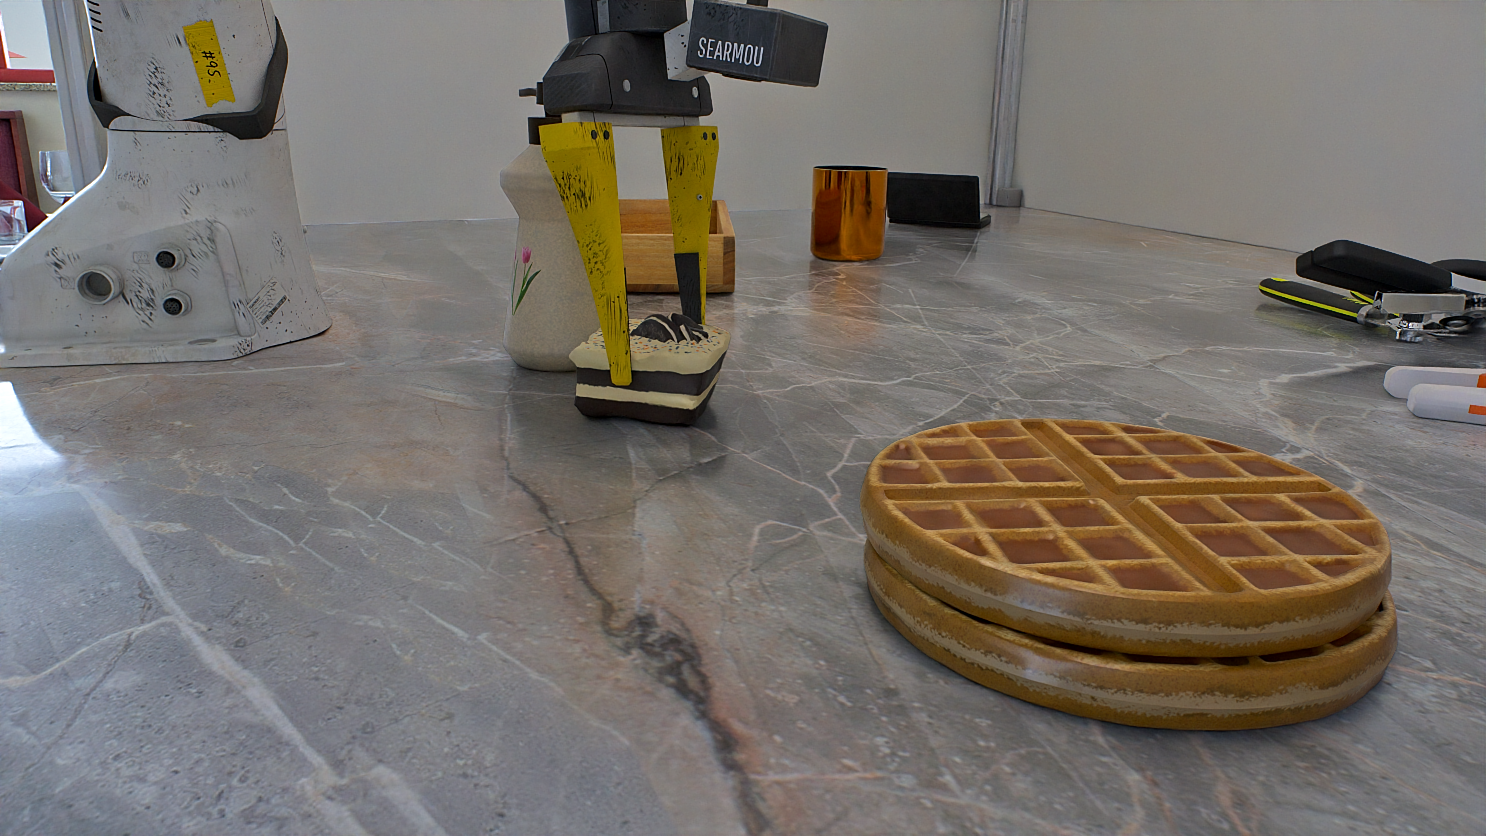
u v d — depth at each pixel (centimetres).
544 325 65.3
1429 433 57.5
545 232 64.6
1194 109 135.4
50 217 68.8
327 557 40.2
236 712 30.3
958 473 39.5
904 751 29.0
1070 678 30.2
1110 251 122.2
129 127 67.2
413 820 26.0
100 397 59.8
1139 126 144.3
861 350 73.7
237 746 28.7
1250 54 126.9
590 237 52.0
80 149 119.3
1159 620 29.6
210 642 34.0
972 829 26.0
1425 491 48.9
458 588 37.9
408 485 47.5
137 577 38.3
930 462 40.1
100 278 67.3
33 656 33.0
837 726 30.1
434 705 30.8
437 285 94.7
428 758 28.4
